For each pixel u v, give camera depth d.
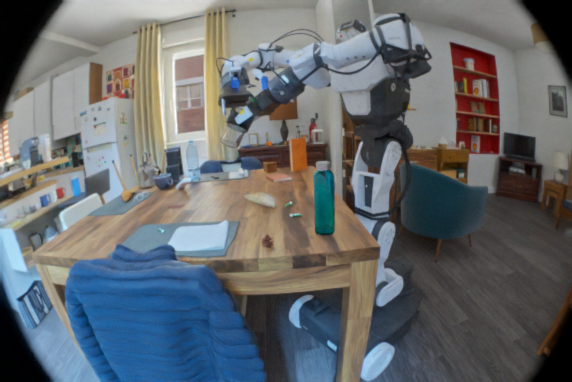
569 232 1.883
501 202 3.156
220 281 0.598
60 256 0.702
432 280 1.743
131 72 2.782
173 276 0.546
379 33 0.534
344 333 0.872
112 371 0.602
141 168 1.649
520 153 3.167
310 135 3.081
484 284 1.551
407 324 1.205
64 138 2.791
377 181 1.049
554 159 2.349
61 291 0.779
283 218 1.022
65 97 2.444
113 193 2.611
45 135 1.532
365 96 0.927
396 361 1.109
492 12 1.888
